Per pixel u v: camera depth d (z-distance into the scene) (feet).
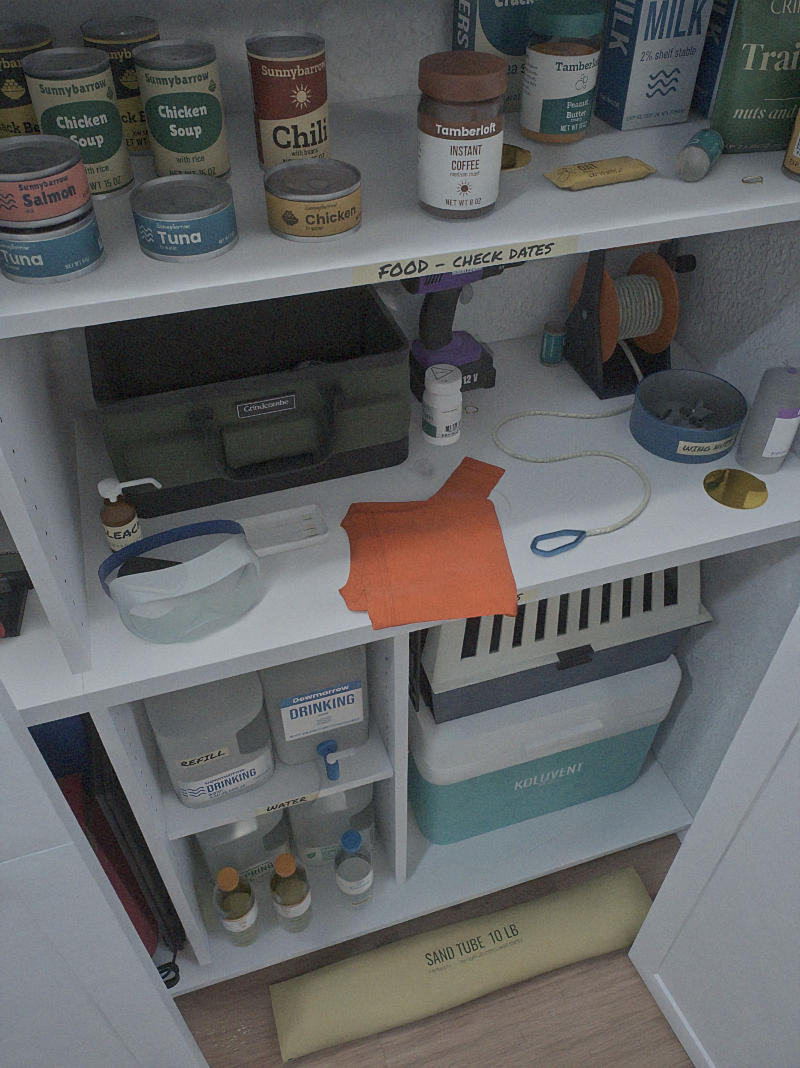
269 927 4.803
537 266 4.164
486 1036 4.703
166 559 3.226
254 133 3.100
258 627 2.986
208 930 4.790
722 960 4.016
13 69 2.654
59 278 2.264
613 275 4.341
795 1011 3.573
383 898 4.924
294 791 4.080
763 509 3.446
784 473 3.612
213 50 2.555
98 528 3.348
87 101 2.477
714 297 4.015
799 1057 3.643
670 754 5.408
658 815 5.306
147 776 3.677
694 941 4.219
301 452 3.362
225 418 3.173
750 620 4.285
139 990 2.917
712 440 3.566
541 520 3.393
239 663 2.918
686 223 2.601
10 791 1.984
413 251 2.415
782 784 3.225
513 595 3.065
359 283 2.391
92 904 2.440
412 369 3.963
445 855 5.113
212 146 2.676
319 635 2.961
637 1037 4.703
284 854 4.418
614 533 3.340
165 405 3.066
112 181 2.649
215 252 2.375
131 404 3.018
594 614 4.091
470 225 2.541
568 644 4.147
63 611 2.635
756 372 3.842
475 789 4.713
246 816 4.031
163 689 2.886
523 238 2.479
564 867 5.100
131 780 3.327
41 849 2.179
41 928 2.485
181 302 2.267
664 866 5.407
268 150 2.769
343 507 3.444
